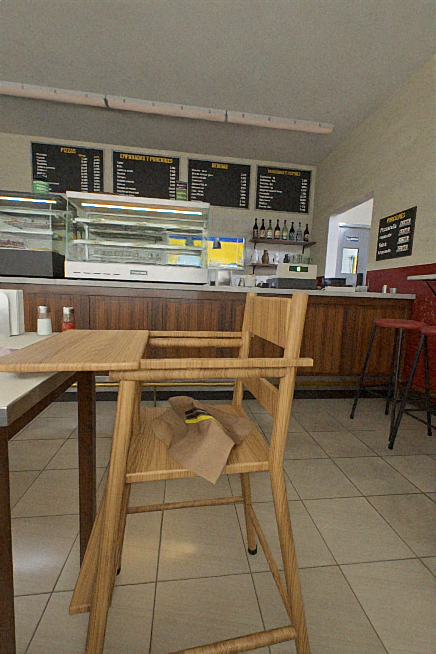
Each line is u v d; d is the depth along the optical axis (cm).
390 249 274.4
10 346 66.9
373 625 78.8
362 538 106.8
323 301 234.8
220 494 126.9
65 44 237.8
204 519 112.6
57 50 244.1
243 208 428.7
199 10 204.6
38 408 53.9
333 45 228.5
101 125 351.9
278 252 445.3
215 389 231.7
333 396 252.3
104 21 216.0
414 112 252.0
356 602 84.5
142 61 251.6
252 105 303.5
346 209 371.4
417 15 202.8
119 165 400.6
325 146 379.9
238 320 228.1
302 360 51.7
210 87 279.6
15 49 245.2
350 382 234.2
